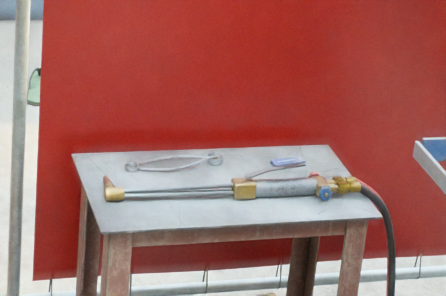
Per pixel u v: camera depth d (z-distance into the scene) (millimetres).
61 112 2619
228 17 2650
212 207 2474
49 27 2545
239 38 2674
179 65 2656
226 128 2740
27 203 3783
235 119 2739
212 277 3534
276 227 2484
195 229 2433
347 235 2532
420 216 2968
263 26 2680
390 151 2882
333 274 2958
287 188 2526
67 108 2620
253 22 2670
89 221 2649
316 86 2766
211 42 2659
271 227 2480
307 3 2688
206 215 2444
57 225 2712
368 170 2885
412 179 2926
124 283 2426
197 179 2568
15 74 2553
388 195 2925
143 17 2593
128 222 2389
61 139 2641
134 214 2418
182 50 2646
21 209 2663
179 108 2692
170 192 2483
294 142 2802
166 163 2615
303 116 2784
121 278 2420
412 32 2785
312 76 2755
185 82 2674
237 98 2722
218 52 2671
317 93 2773
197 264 2841
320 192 2522
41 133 2623
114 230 2358
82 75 2602
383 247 2974
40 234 2707
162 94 2669
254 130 2761
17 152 2609
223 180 2577
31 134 4181
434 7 2779
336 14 2716
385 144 2872
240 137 2758
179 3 2606
